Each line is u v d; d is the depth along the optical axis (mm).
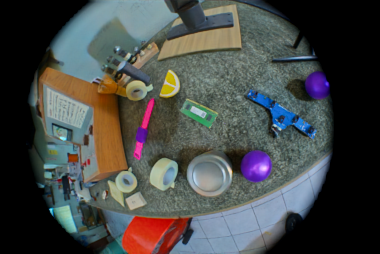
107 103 287
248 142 130
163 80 236
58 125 232
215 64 172
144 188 221
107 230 2013
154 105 238
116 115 302
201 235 768
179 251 827
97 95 260
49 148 490
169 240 462
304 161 78
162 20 271
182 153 183
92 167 228
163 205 187
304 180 412
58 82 145
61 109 195
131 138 269
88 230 1388
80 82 212
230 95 153
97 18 161
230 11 152
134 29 264
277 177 98
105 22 188
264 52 122
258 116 127
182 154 183
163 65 246
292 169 87
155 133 223
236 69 150
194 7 129
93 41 222
